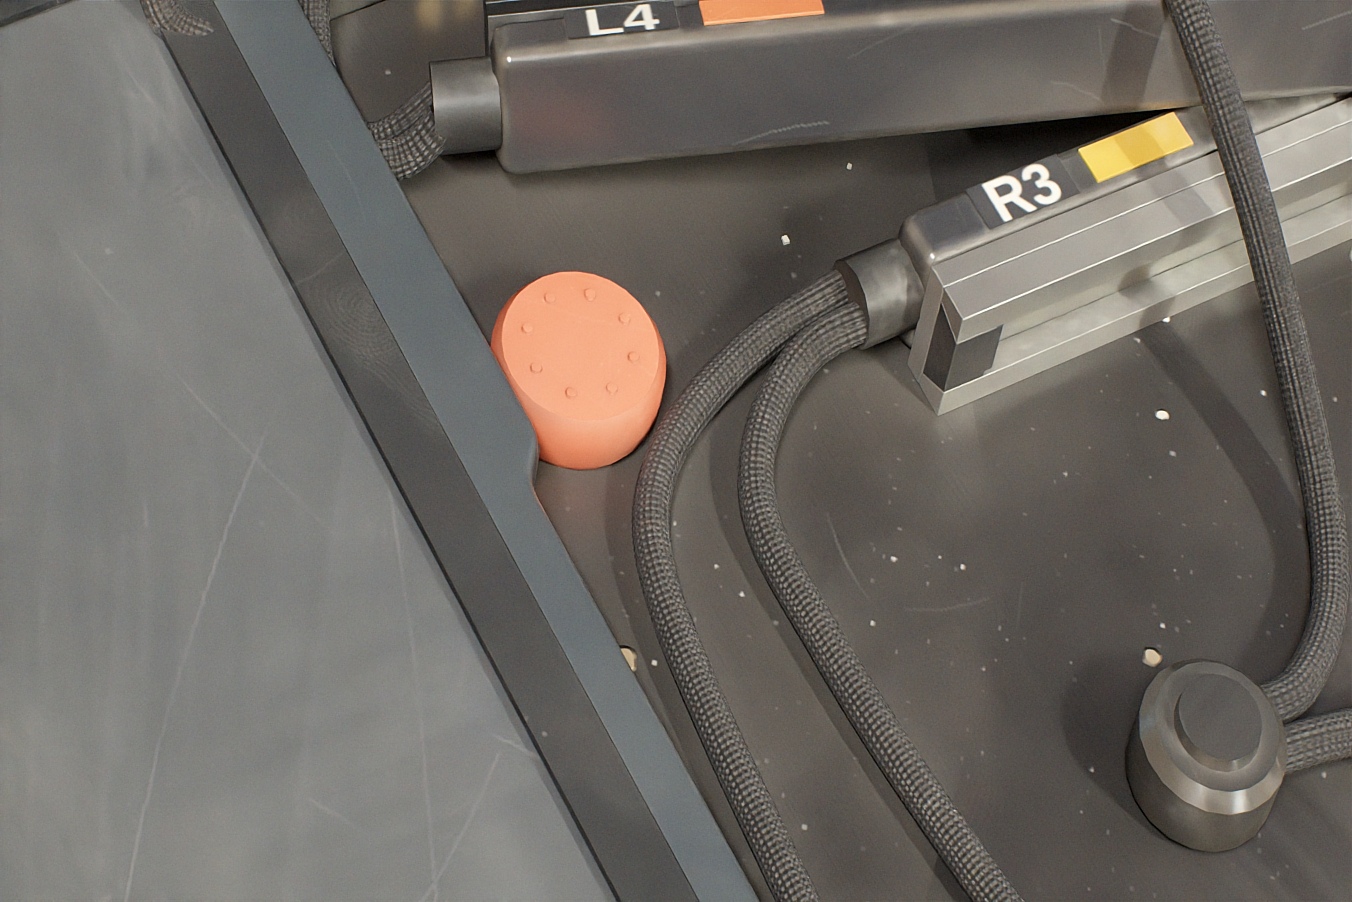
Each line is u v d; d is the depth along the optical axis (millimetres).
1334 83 351
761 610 326
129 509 305
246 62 332
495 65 339
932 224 339
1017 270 337
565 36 339
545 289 335
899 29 342
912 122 347
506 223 347
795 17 341
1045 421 344
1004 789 320
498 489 310
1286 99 355
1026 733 324
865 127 346
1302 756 321
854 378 343
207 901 285
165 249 321
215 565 303
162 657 297
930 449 340
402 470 310
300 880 288
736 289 347
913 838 316
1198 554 338
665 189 352
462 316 320
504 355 330
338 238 323
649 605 322
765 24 341
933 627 328
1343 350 355
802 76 343
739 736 315
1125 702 327
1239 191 337
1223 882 318
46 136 326
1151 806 318
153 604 300
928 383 342
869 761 319
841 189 356
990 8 343
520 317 333
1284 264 337
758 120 344
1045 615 331
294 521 307
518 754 297
